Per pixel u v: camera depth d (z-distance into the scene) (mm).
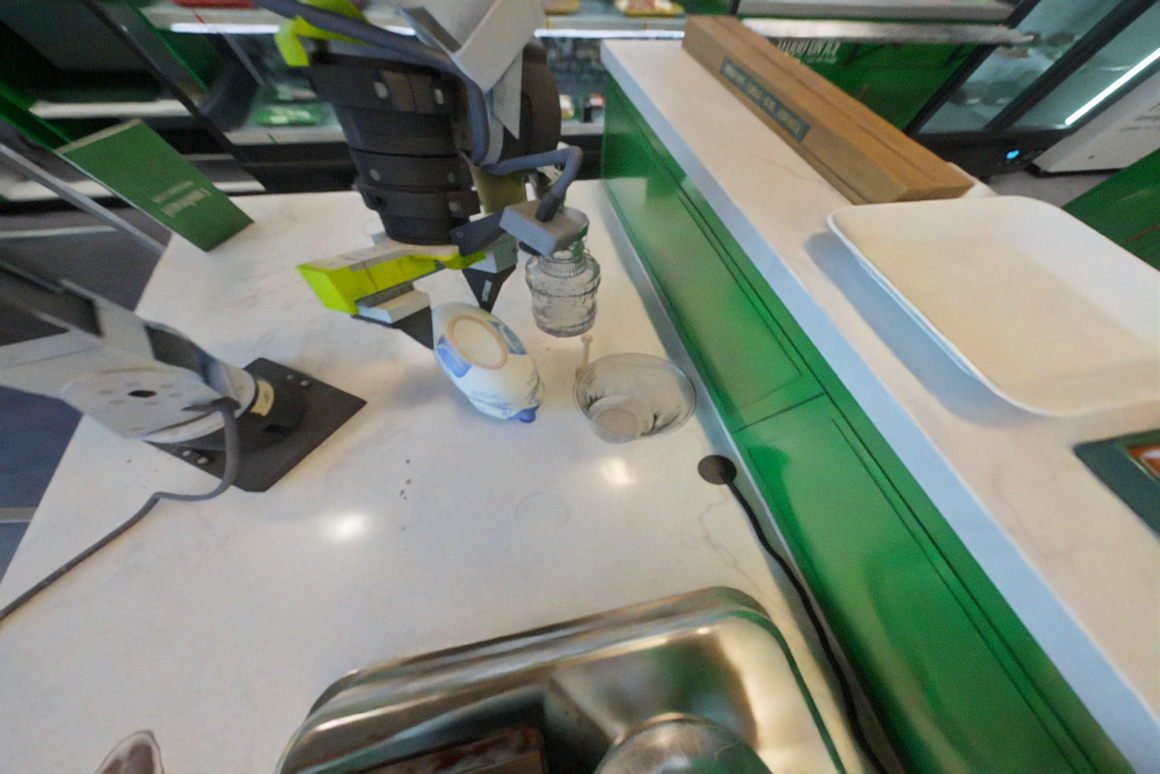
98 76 1350
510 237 284
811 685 264
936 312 199
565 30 1174
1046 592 134
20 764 221
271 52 1359
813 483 259
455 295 448
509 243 284
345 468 327
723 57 354
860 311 204
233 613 266
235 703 241
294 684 248
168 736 231
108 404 213
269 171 1307
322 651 258
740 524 321
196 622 262
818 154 279
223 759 227
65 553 280
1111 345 193
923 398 175
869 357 186
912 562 196
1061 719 148
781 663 235
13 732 228
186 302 417
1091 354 189
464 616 274
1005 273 221
